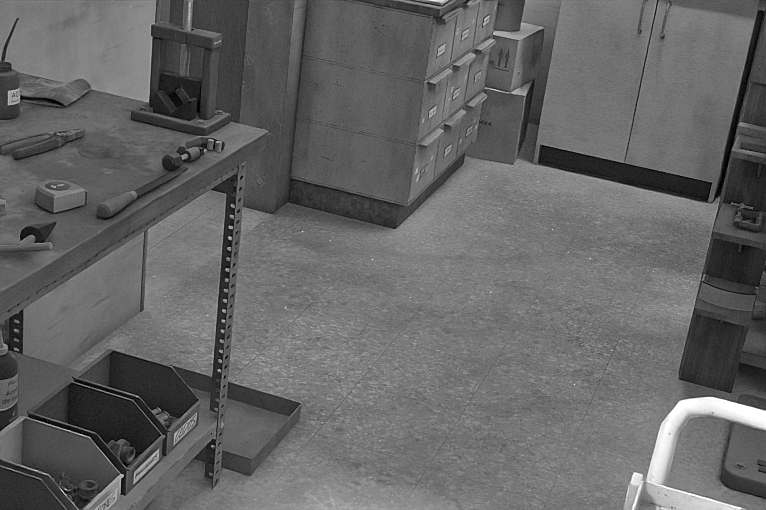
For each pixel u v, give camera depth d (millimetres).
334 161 4563
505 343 3859
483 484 3140
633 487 1581
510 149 5382
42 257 1993
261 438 3206
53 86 2760
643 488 1593
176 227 4363
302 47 4467
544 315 4075
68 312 3354
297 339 3720
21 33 2849
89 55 3143
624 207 5090
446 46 4505
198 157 2471
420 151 4515
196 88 2623
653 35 5089
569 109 5305
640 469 3292
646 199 5209
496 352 3798
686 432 3497
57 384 2976
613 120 5258
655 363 3859
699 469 3327
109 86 3272
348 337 3771
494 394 3562
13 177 2282
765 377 3861
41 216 2138
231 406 3330
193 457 2827
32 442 2615
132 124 2624
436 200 4905
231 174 2649
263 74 4402
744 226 3368
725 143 5137
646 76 5153
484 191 5063
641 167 5346
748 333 3847
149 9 3373
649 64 5133
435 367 3665
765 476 3248
